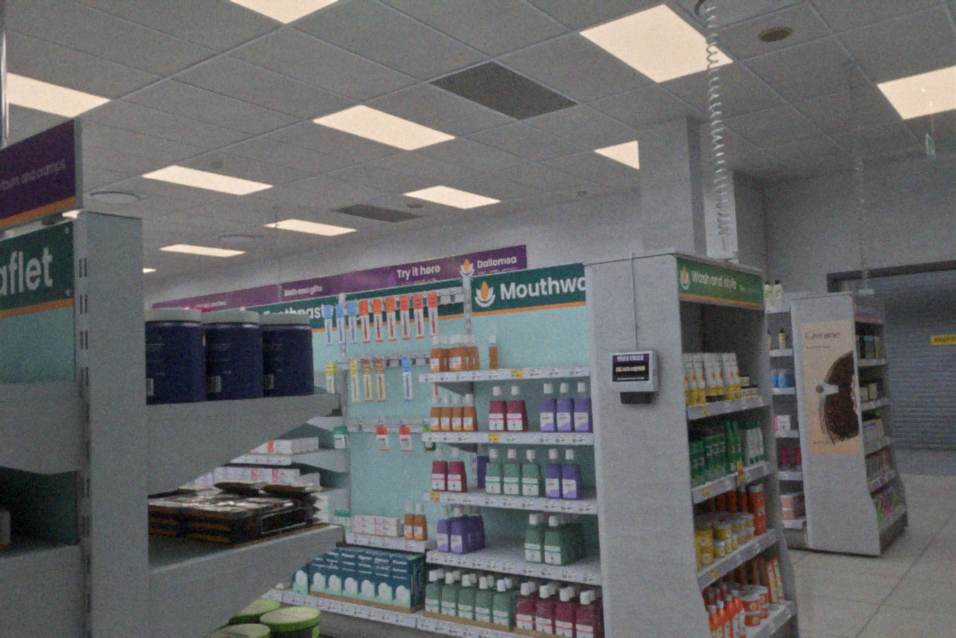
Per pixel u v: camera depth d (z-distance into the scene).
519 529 3.833
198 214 9.584
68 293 1.130
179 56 5.019
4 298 1.246
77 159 1.135
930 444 10.807
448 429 3.626
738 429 3.612
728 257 3.305
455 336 3.623
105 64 5.102
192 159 7.275
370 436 4.431
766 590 3.379
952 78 6.078
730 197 8.575
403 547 3.738
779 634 3.474
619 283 3.040
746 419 3.751
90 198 8.562
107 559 1.096
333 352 4.622
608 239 9.422
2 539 1.090
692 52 5.299
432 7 4.495
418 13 4.560
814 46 5.327
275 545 1.342
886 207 8.597
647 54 5.293
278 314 1.430
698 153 6.817
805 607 4.121
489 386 3.958
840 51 5.440
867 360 5.431
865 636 3.668
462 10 4.547
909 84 6.156
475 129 6.740
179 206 9.121
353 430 4.484
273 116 6.197
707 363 3.217
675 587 2.882
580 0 4.494
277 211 9.357
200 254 12.474
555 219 9.860
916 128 7.378
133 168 7.493
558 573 3.244
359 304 4.329
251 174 7.872
